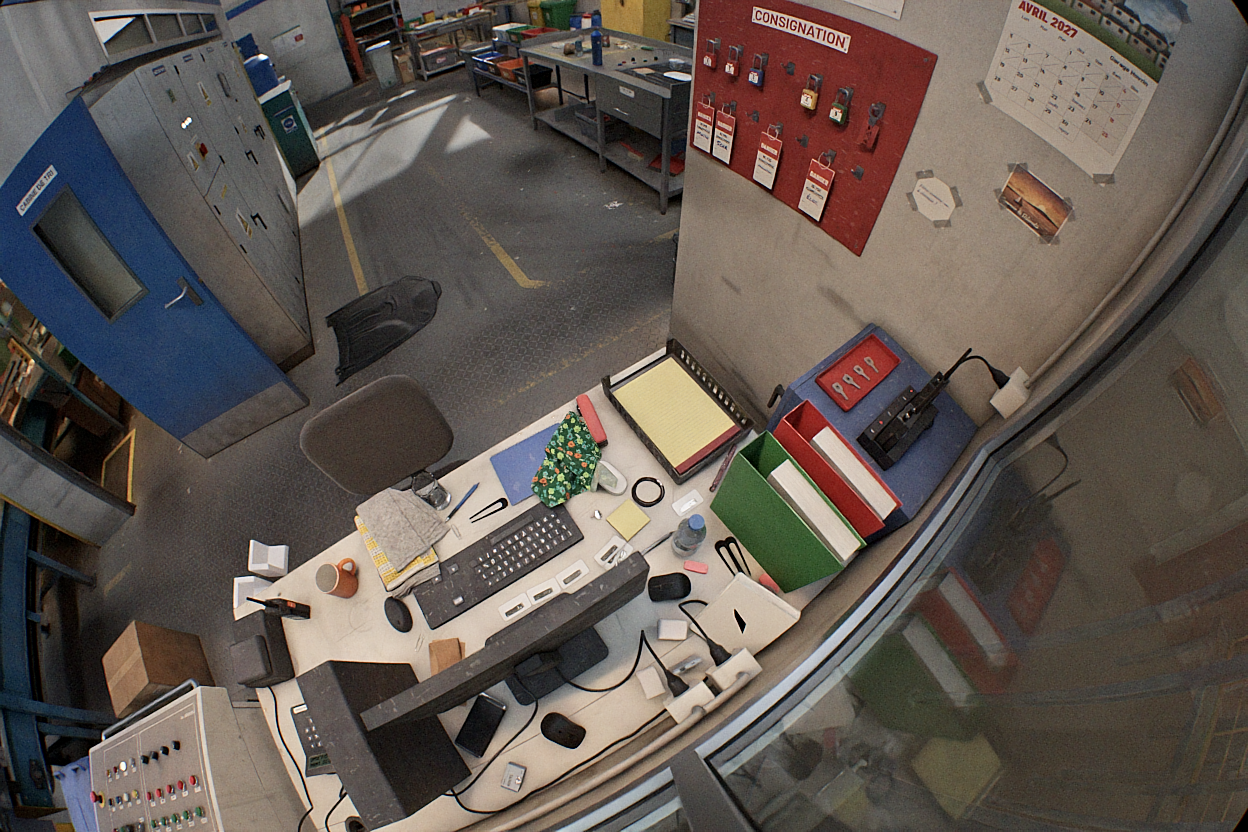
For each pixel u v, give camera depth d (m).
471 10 4.869
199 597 1.518
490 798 0.693
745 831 0.222
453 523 1.029
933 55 0.512
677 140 3.112
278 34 4.111
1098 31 0.197
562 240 2.703
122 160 0.800
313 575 0.947
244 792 0.504
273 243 2.120
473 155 3.483
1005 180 0.551
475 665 0.518
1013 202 0.561
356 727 0.507
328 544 1.717
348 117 4.796
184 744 0.489
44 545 1.473
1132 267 0.339
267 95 3.071
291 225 2.755
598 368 2.167
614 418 1.169
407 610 0.904
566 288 2.465
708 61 0.965
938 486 0.819
